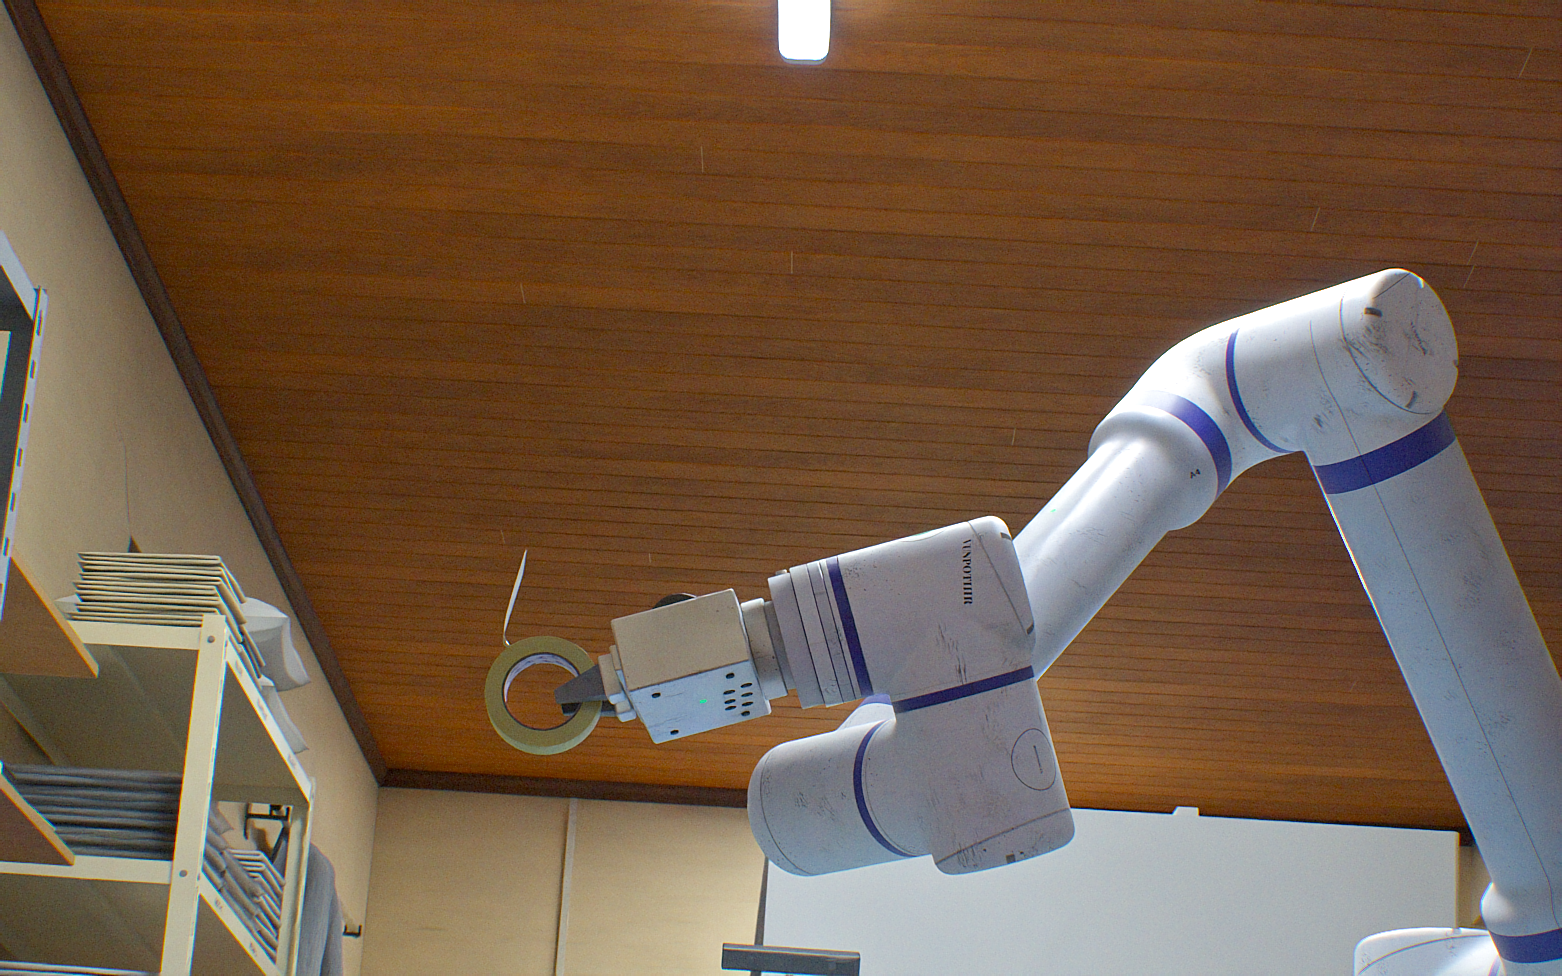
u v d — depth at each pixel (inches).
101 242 212.87
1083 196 206.03
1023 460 252.24
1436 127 193.54
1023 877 205.84
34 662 172.49
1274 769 334.47
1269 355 100.99
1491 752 101.45
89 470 213.18
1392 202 203.89
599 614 297.13
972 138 199.11
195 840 173.62
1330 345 99.22
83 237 207.85
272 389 247.44
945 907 205.03
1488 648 100.77
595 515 270.83
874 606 85.46
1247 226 208.73
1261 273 215.64
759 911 236.97
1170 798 348.11
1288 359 100.41
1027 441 248.25
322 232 218.61
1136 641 295.16
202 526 251.60
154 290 227.21
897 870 205.74
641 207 211.76
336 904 303.81
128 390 223.42
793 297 224.56
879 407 243.34
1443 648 101.00
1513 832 102.04
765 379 239.35
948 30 185.95
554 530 275.17
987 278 219.30
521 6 186.28
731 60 191.18
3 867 173.26
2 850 168.59
